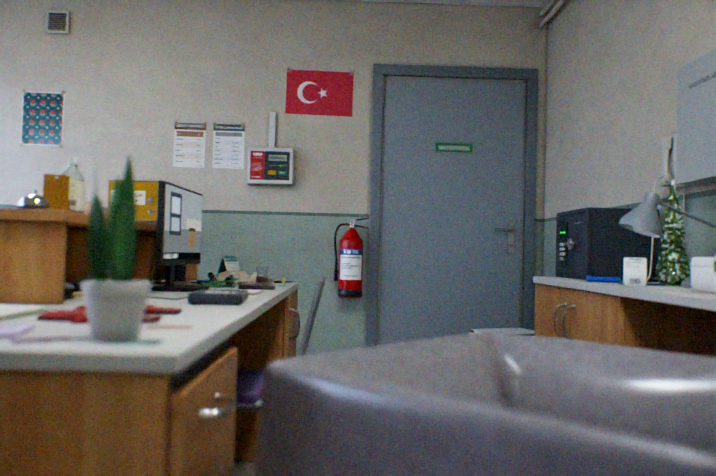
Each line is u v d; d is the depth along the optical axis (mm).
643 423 1122
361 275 4027
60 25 4131
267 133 4160
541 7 4221
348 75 4180
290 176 4081
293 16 4183
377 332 4141
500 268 4159
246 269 4134
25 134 4122
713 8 2279
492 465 714
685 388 1122
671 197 2212
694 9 2406
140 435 940
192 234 2477
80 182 1944
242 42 4171
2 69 4130
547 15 4036
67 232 2033
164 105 4149
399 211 4153
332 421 896
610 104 3163
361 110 4178
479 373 1271
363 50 4188
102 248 1024
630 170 2918
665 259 2189
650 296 1790
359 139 4173
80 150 4129
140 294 1019
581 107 3560
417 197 4158
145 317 1286
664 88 2621
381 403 839
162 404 942
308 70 4175
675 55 2538
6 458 935
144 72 4151
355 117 4176
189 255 2443
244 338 2674
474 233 4161
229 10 4174
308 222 4151
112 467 938
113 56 4149
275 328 2678
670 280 2166
